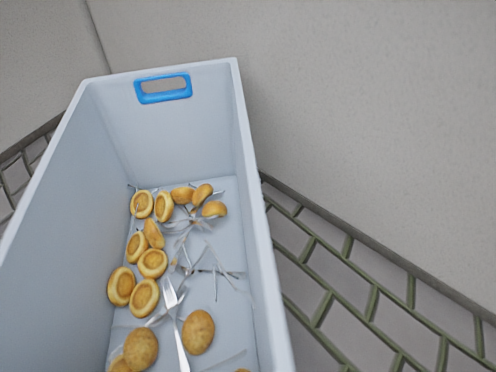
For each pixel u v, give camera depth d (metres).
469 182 0.466
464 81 0.396
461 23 0.363
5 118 0.950
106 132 0.657
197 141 0.739
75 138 0.520
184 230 0.720
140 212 0.722
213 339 0.554
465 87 0.399
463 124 0.426
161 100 0.644
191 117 0.691
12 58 0.909
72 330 0.442
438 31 0.386
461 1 0.351
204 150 0.762
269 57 0.614
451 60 0.394
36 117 1.040
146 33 0.886
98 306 0.531
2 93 0.917
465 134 0.432
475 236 0.509
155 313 0.590
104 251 0.582
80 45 1.093
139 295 0.581
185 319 0.580
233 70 0.591
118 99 0.628
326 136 0.626
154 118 0.674
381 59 0.460
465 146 0.441
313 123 0.631
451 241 0.550
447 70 0.404
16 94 0.956
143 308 0.563
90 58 1.146
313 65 0.553
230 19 0.630
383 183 0.589
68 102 1.129
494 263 0.510
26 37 0.924
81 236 0.503
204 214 0.684
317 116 0.613
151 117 0.671
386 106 0.497
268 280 0.299
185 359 0.505
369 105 0.518
